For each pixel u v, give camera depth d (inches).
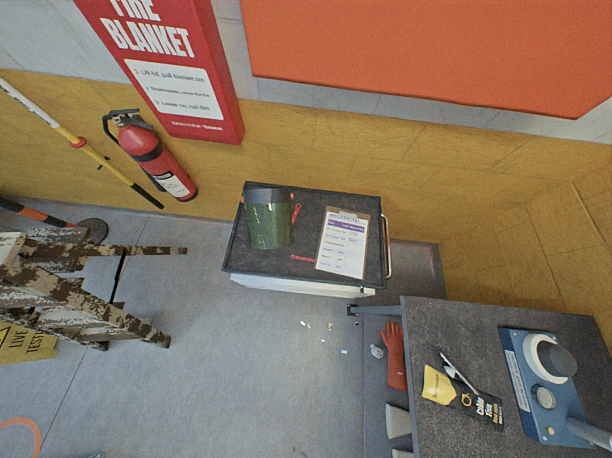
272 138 32.55
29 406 47.82
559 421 22.94
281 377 53.22
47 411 47.67
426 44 16.62
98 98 28.84
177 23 17.29
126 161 42.13
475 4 14.32
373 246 36.74
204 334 56.05
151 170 34.93
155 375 51.70
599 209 31.31
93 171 46.99
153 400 49.69
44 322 38.45
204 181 46.32
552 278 36.12
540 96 19.39
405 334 27.86
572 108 20.03
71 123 33.78
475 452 22.73
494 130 27.45
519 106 20.44
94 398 49.14
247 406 50.38
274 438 48.30
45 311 39.19
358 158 34.81
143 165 33.78
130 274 61.14
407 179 38.70
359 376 54.41
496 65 17.38
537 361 24.40
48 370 50.73
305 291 43.23
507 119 25.85
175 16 16.87
